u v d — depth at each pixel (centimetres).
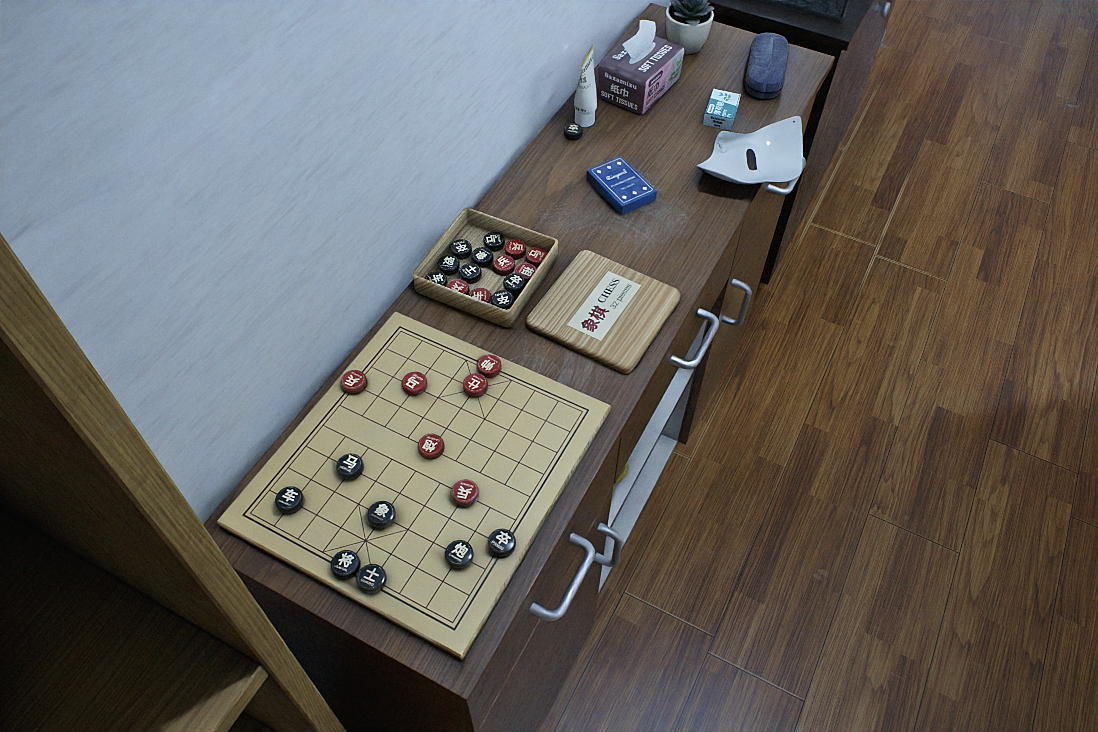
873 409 201.1
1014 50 291.1
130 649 52.2
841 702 160.9
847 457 193.1
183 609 50.9
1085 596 174.4
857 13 165.8
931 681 163.6
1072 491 188.9
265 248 87.0
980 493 188.2
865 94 274.6
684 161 130.9
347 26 85.1
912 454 193.9
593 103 132.2
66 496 41.8
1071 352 212.5
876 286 224.6
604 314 110.3
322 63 83.8
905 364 209.3
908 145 259.7
